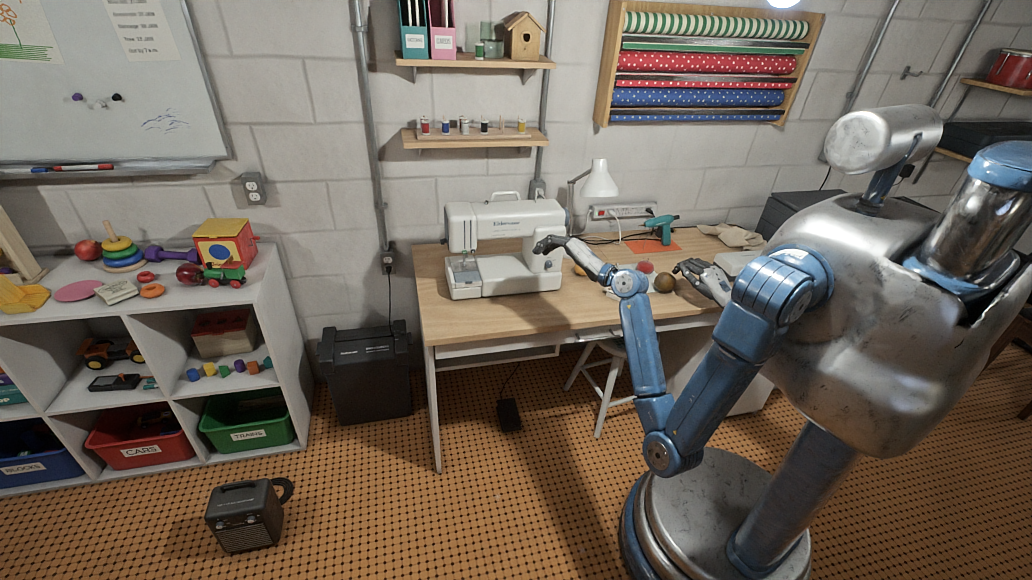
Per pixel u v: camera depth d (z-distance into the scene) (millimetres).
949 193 2607
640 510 1598
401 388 2013
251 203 1665
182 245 1737
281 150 1634
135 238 1682
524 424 2138
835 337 942
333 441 2001
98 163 1517
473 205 1555
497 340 1554
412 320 2195
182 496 1762
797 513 1176
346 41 1497
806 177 2288
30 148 1442
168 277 1577
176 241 1724
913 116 864
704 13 1710
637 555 1555
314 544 1648
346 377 1899
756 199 2289
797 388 1006
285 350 1795
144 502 1734
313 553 1623
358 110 1622
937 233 798
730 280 1834
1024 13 2059
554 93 1754
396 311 2144
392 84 1601
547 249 1427
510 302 1641
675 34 1678
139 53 1375
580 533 1738
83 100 1406
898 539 1795
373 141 1664
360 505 1775
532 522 1762
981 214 739
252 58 1462
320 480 1849
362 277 2000
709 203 2232
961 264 779
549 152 1884
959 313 772
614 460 2009
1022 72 2002
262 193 1655
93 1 1287
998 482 2036
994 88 2060
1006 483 2035
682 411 1074
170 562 1572
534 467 1957
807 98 2035
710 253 2027
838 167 904
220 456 1891
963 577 1692
